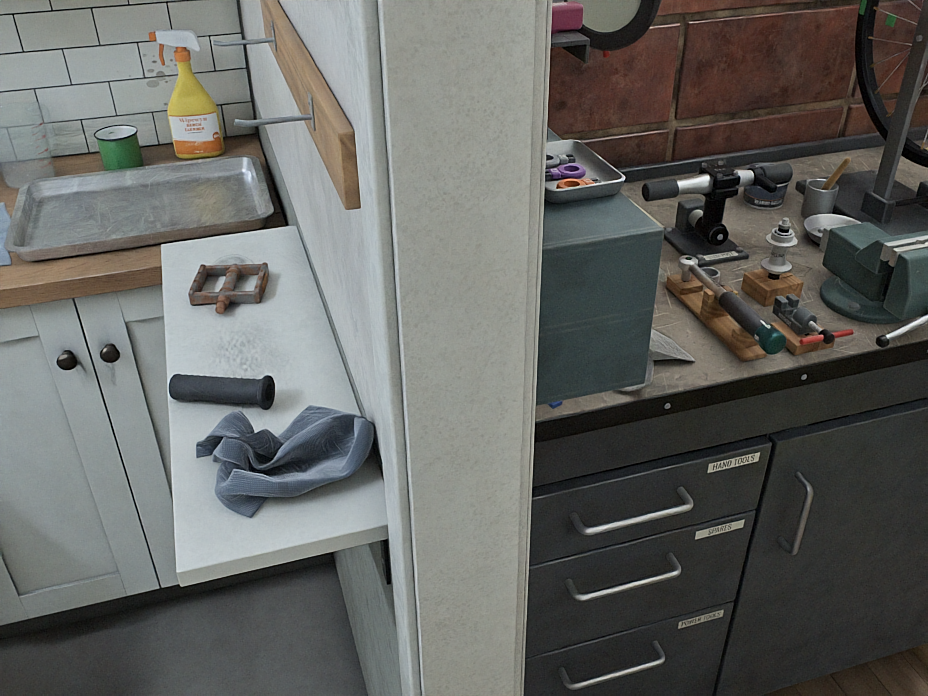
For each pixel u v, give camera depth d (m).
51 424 1.652
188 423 1.028
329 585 2.075
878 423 1.344
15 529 1.753
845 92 1.806
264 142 1.904
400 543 0.815
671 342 1.262
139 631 1.972
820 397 1.270
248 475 0.901
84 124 1.921
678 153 1.762
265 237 1.427
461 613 0.881
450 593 0.859
